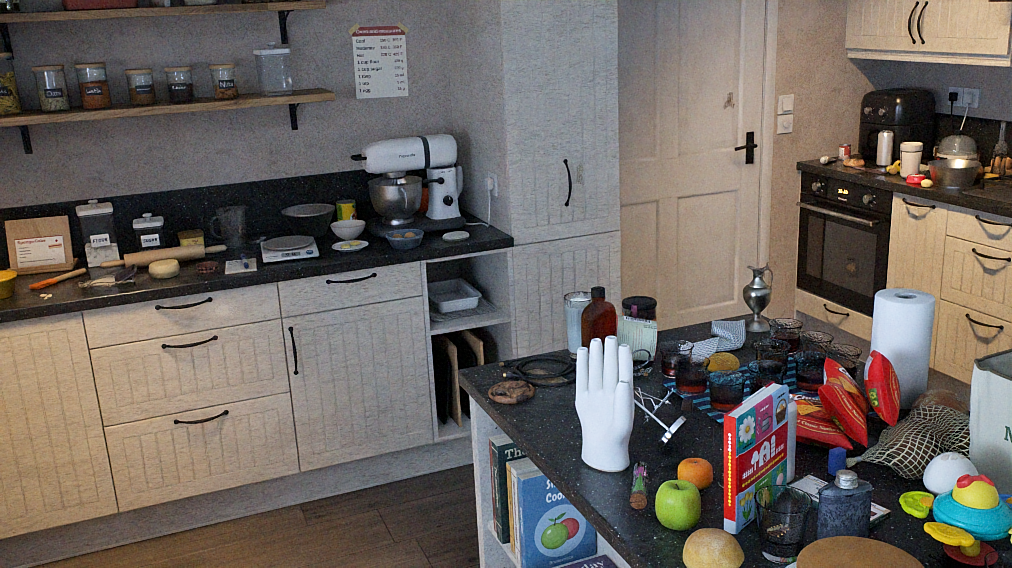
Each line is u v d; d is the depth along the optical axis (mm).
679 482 1578
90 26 3333
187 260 3336
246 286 3143
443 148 3543
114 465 3149
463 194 3923
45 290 3075
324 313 3287
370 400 3434
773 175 4584
